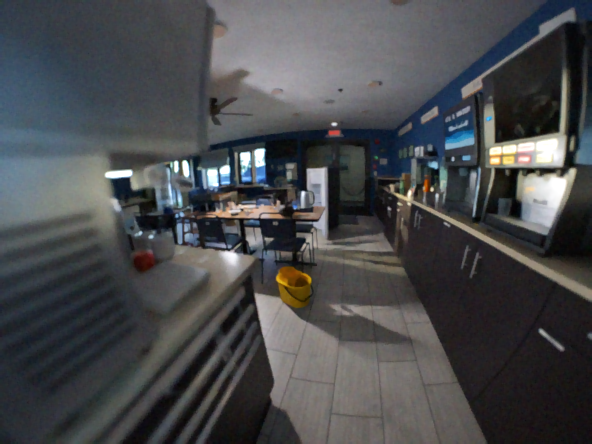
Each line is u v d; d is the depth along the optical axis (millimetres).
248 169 5704
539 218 449
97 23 97
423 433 463
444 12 630
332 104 2810
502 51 688
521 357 325
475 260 682
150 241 546
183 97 268
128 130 180
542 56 251
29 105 69
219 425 325
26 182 77
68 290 110
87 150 131
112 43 121
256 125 4011
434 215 1267
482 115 661
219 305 395
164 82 218
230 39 1045
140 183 329
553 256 344
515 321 393
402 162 3824
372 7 732
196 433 246
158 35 176
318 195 4234
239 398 451
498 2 442
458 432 416
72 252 120
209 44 292
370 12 778
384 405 654
